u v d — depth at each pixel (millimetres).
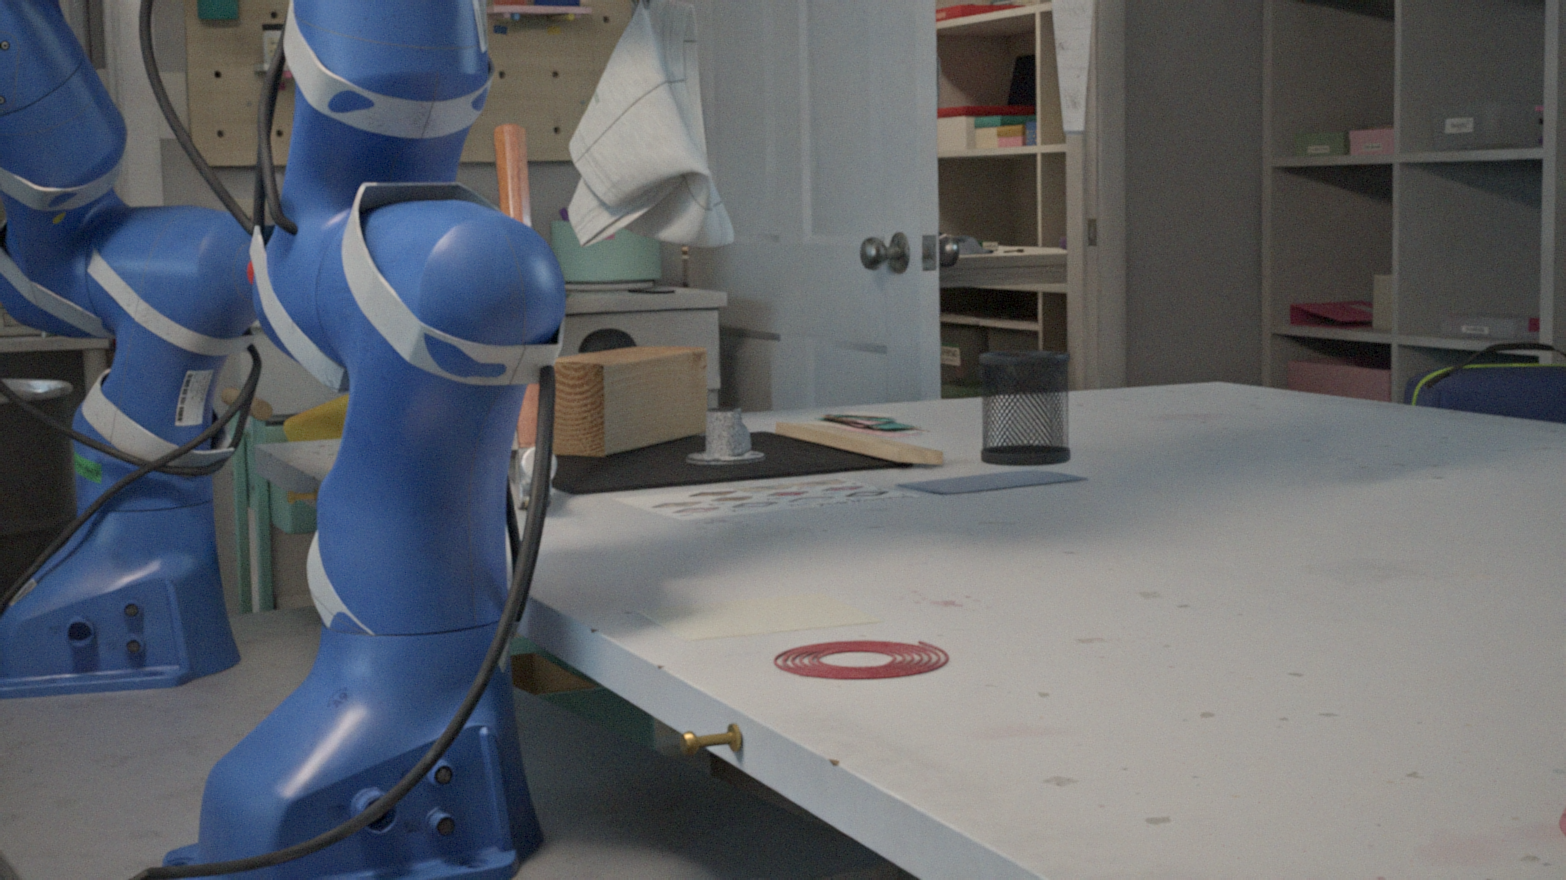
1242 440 2124
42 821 1397
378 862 1243
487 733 1264
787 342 3825
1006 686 1102
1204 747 975
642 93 2060
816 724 1032
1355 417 2306
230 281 1748
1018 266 4739
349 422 1237
